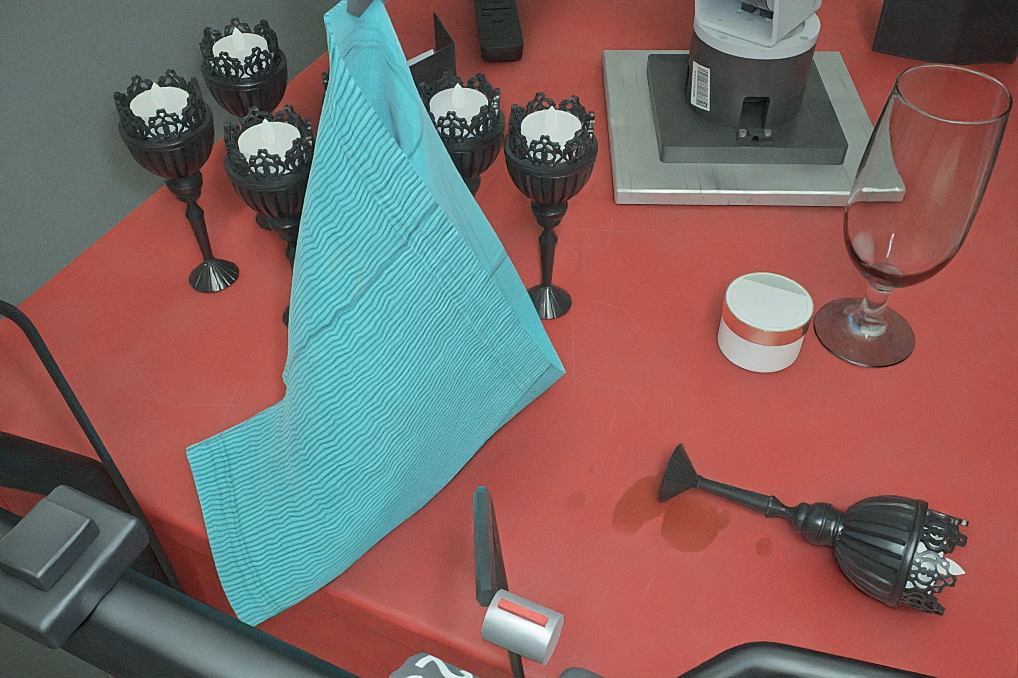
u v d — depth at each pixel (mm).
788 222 688
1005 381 576
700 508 511
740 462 534
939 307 623
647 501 514
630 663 449
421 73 692
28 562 188
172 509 513
